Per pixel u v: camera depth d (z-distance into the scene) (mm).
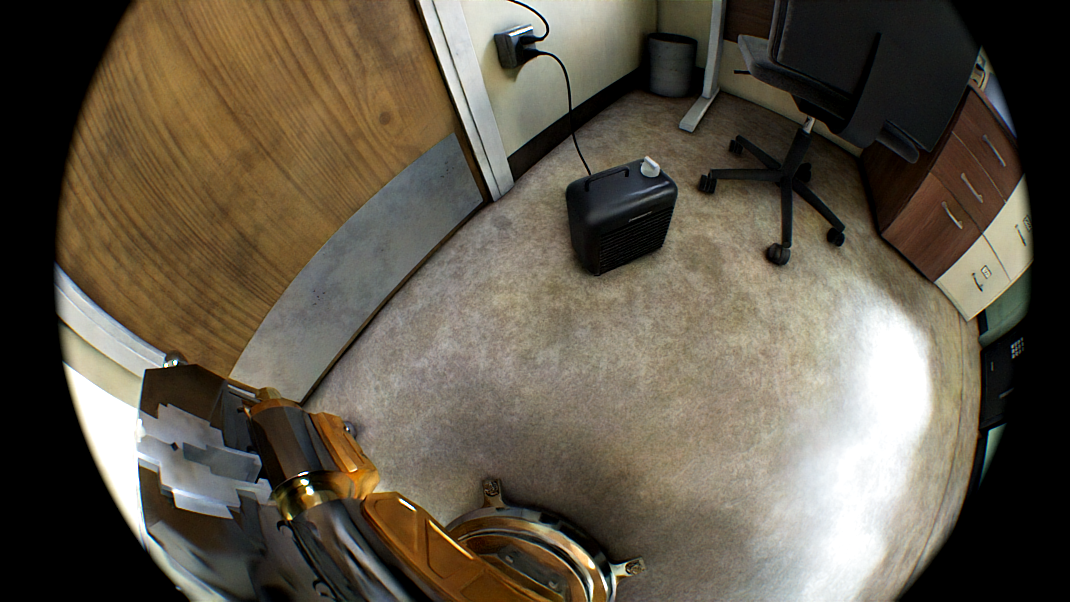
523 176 908
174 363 133
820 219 625
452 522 364
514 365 570
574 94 905
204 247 243
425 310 679
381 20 332
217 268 277
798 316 495
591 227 492
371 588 109
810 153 806
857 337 408
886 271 458
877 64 125
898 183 401
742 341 504
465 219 807
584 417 488
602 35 833
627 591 258
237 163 257
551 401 516
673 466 400
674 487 376
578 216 512
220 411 144
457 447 482
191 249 217
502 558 264
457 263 747
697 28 963
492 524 346
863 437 269
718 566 243
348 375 600
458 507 406
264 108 257
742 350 493
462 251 767
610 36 869
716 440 407
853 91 201
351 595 90
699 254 643
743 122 960
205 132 178
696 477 376
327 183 431
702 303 573
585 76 896
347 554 135
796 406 389
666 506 357
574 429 478
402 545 190
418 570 164
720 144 880
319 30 257
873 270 480
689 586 232
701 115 951
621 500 383
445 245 791
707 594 205
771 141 868
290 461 206
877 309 418
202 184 208
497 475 442
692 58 950
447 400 543
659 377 505
